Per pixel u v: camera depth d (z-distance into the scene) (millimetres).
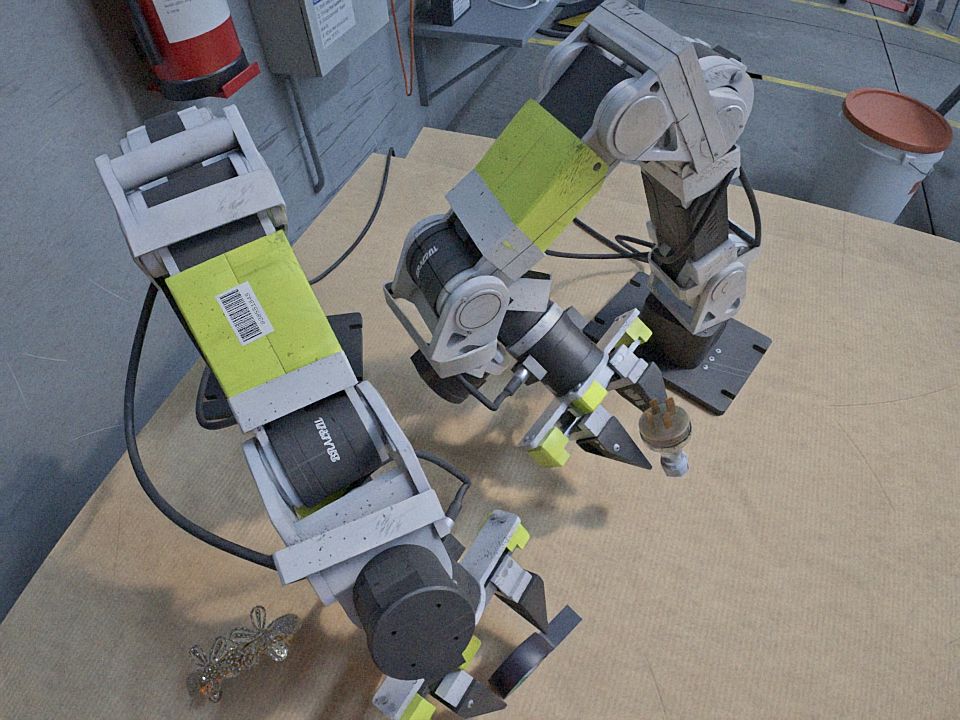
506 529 415
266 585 498
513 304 424
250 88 1098
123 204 266
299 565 271
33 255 778
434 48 1786
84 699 439
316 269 745
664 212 460
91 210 850
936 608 445
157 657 461
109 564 514
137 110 872
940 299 660
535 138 343
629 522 517
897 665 422
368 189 846
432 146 894
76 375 909
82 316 890
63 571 510
